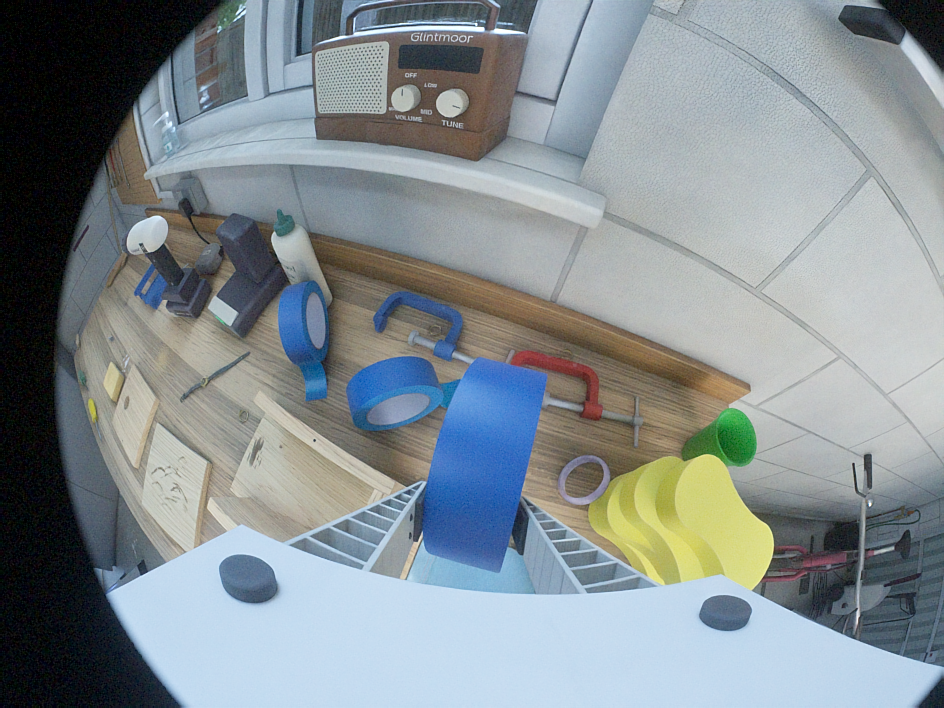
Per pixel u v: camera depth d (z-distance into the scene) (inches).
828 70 3.48
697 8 3.87
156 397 9.39
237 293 13.39
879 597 32.85
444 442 4.60
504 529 4.49
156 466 7.69
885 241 7.41
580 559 3.22
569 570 2.70
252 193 12.89
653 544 12.50
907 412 15.30
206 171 10.07
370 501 9.11
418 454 14.78
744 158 8.15
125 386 7.51
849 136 5.09
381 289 18.18
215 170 10.28
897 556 42.34
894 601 33.46
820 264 10.31
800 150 6.78
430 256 16.76
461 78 7.36
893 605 32.88
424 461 14.71
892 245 7.29
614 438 17.81
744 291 13.43
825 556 23.18
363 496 12.60
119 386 7.10
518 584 11.90
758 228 10.37
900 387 13.65
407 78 7.31
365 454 13.99
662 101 7.43
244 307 13.24
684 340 17.85
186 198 10.40
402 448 14.67
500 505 4.48
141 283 9.65
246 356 13.70
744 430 16.02
